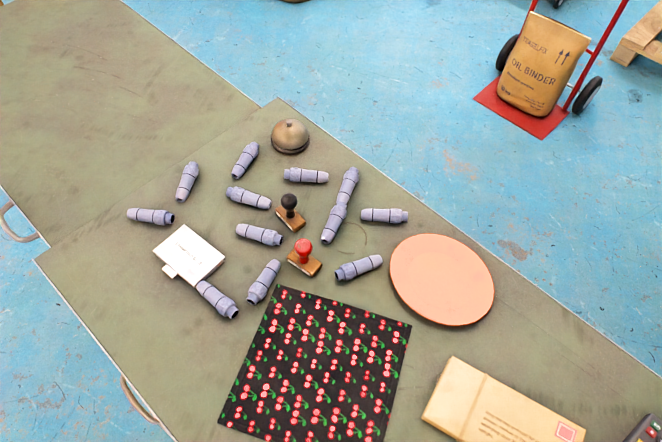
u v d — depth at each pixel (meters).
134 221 0.952
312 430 0.747
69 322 1.825
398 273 0.886
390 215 0.939
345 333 0.832
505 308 0.865
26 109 1.127
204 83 1.185
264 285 0.855
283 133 1.026
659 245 2.053
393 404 0.772
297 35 2.783
